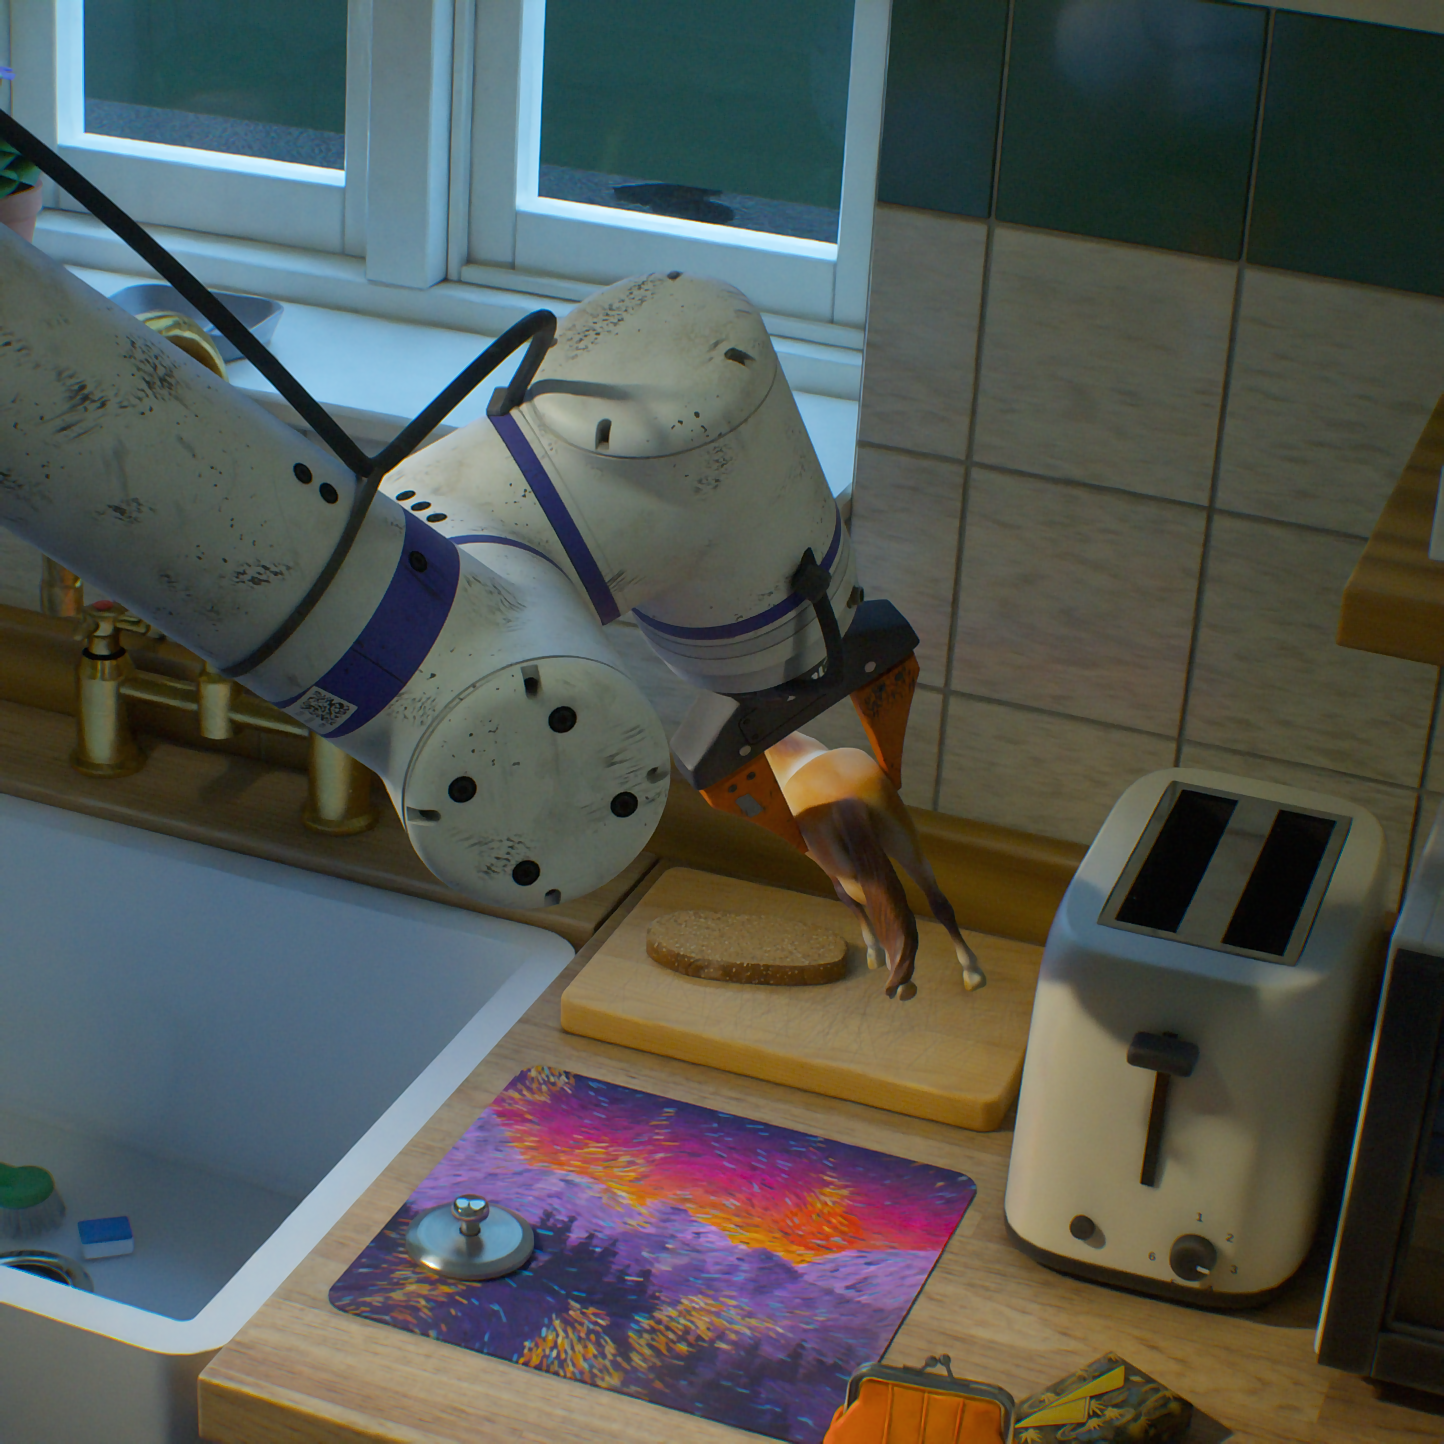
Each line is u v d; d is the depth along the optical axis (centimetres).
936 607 189.0
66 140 226.7
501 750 107.2
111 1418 153.5
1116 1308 156.4
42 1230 198.0
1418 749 180.5
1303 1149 152.9
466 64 208.8
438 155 210.3
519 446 121.5
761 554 124.9
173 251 219.8
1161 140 172.2
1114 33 170.8
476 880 109.1
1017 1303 156.4
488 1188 163.3
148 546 102.9
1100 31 171.1
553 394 121.5
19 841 201.9
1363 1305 146.7
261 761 208.9
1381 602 135.8
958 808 193.7
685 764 137.4
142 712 211.5
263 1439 147.0
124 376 101.3
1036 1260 158.7
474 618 108.9
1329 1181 161.4
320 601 105.6
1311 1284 159.0
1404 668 178.9
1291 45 167.3
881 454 186.4
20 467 100.5
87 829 200.4
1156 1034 151.1
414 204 210.9
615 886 195.4
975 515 185.6
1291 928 169.9
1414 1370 147.0
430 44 205.8
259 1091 202.0
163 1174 204.9
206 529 103.2
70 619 214.0
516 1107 170.8
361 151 216.2
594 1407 146.7
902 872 193.7
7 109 225.6
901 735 143.5
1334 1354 148.4
